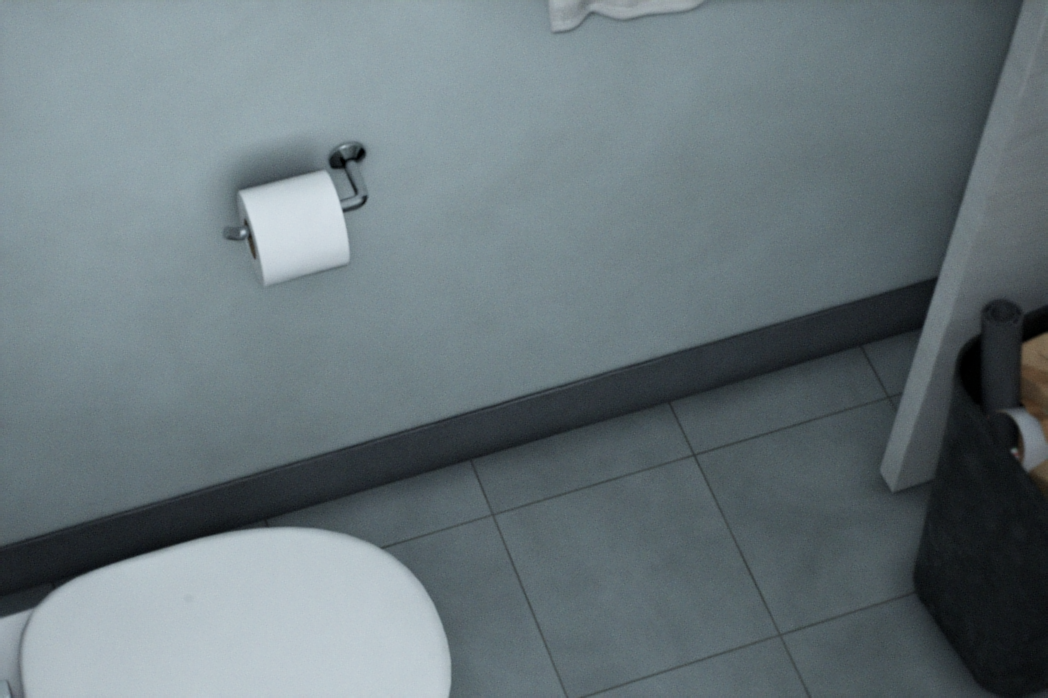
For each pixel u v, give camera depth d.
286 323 2.562
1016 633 2.581
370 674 2.262
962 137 2.717
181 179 2.287
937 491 2.611
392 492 2.926
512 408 2.879
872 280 2.929
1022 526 2.418
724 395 3.011
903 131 2.662
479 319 2.691
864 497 2.917
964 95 2.643
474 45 2.268
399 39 2.222
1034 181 2.383
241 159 2.293
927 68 2.571
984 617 2.631
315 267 2.290
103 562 2.854
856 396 3.008
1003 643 2.621
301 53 2.190
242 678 2.260
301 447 2.796
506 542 2.882
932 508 2.650
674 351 2.909
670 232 2.674
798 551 2.871
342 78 2.242
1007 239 2.466
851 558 2.864
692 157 2.560
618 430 2.980
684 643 2.795
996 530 2.490
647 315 2.813
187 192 2.308
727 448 2.962
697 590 2.839
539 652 2.790
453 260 2.570
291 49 2.181
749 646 2.792
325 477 2.864
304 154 2.321
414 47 2.239
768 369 3.021
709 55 2.413
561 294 2.706
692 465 2.947
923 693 2.753
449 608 2.827
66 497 2.709
